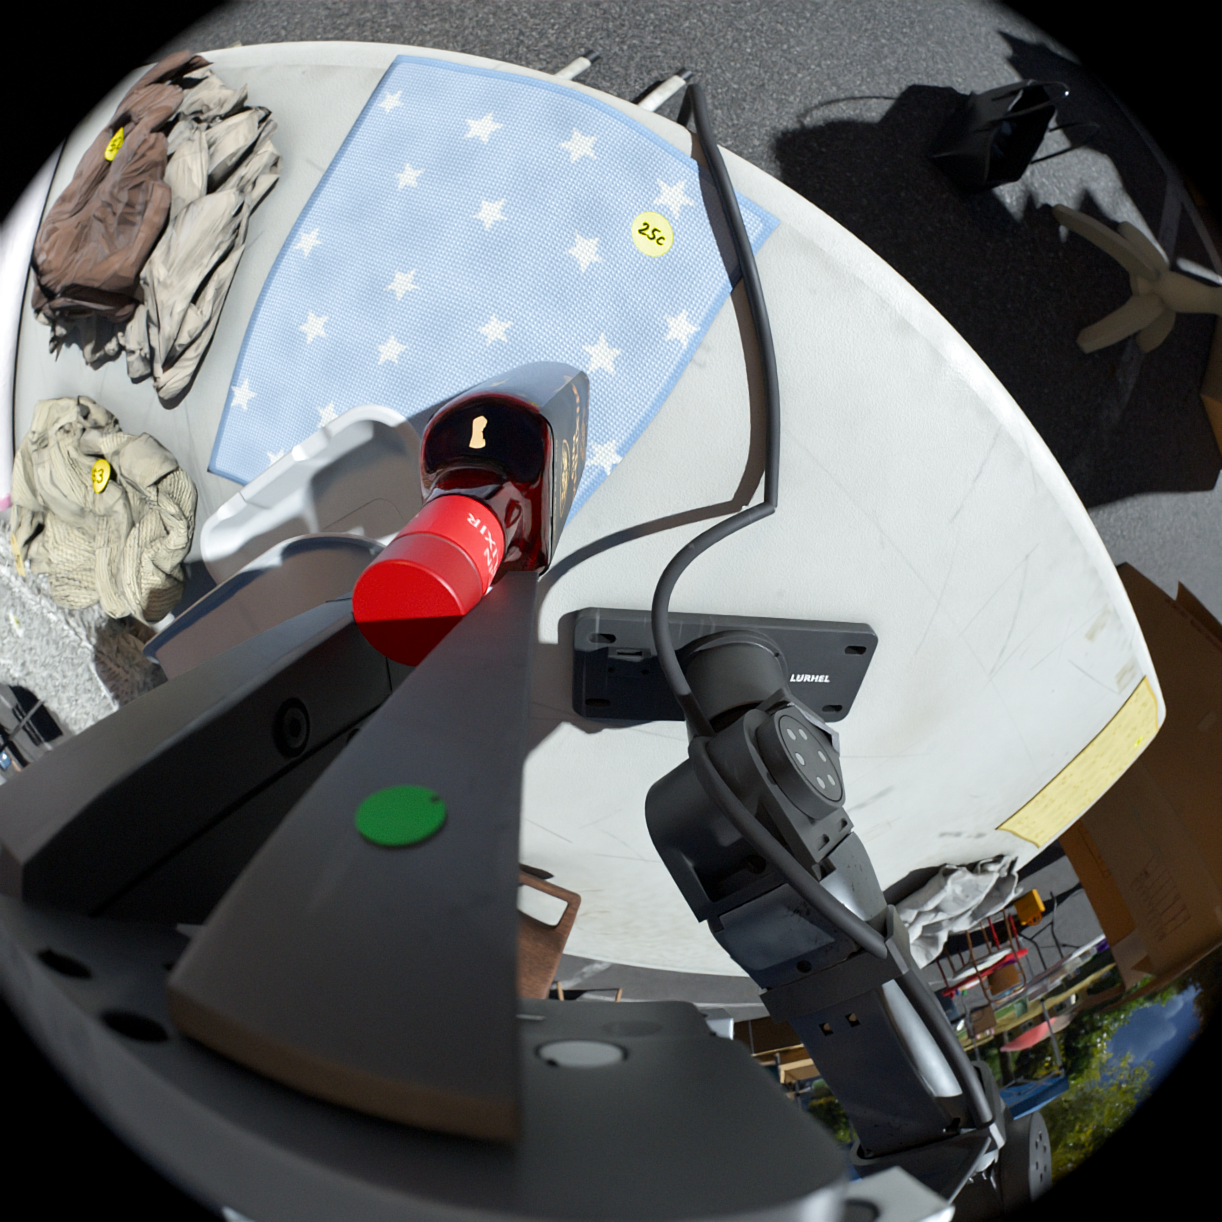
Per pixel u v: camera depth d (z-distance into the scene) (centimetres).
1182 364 63.0
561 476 13.3
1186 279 30.3
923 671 30.5
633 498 24.6
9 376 13.9
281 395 20.9
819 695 30.0
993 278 68.5
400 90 12.3
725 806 16.1
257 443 22.2
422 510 8.9
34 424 15.2
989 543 25.2
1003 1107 8.1
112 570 21.4
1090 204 47.9
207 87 8.1
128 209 9.9
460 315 19.6
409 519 24.6
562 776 35.5
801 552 26.0
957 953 314.4
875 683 30.9
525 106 13.8
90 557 22.5
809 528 25.2
